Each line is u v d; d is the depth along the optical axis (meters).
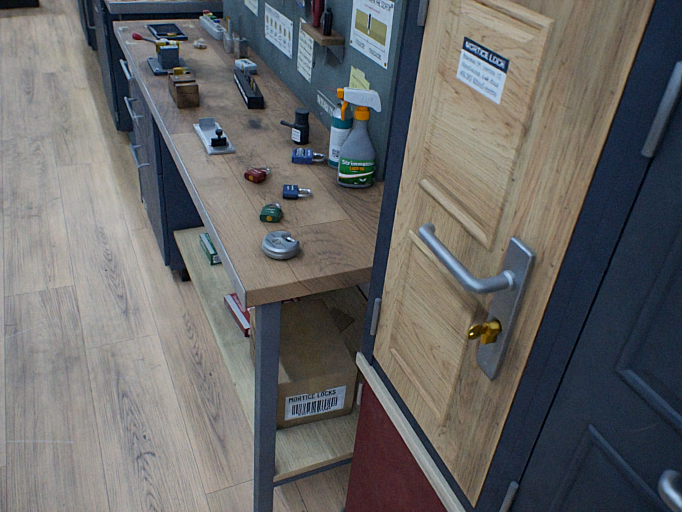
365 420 1.271
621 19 0.545
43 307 2.272
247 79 1.843
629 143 0.559
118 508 1.657
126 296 2.362
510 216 0.730
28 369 2.024
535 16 0.633
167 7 2.474
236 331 1.889
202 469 1.776
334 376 1.553
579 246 0.636
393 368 1.095
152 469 1.762
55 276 2.422
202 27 2.356
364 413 1.270
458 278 0.730
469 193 0.790
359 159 1.385
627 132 0.559
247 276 1.124
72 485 1.700
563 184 0.642
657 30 0.515
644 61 0.531
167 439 1.849
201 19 2.351
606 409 0.640
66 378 2.007
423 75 0.849
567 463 0.710
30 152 3.225
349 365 1.575
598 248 0.613
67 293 2.346
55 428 1.847
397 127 0.939
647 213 0.554
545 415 0.732
